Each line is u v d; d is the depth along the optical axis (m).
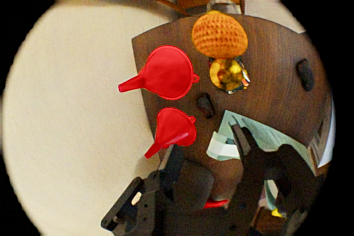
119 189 0.388
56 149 0.164
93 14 0.116
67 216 0.147
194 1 0.237
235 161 0.209
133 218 0.058
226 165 0.233
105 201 0.323
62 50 0.112
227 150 0.127
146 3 0.218
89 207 0.251
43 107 0.118
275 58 0.068
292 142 0.086
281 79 0.077
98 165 0.292
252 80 0.113
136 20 0.240
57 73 0.129
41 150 0.119
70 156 0.204
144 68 0.151
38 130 0.111
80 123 0.223
